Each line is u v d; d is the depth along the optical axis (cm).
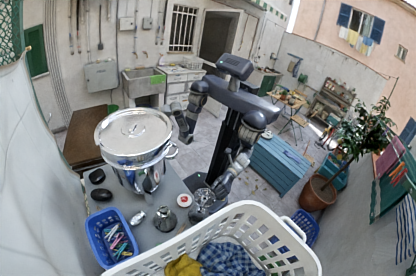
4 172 12.9
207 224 36.7
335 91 331.6
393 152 48.4
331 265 56.7
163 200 64.9
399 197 30.9
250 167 217.2
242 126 72.6
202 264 43.0
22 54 22.5
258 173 209.9
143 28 199.9
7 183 13.0
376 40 264.3
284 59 444.2
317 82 380.0
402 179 16.0
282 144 196.7
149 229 53.1
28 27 78.4
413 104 199.8
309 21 479.3
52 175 39.7
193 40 269.9
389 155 52.3
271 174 185.7
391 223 31.8
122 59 213.3
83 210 56.0
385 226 35.5
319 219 147.3
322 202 134.2
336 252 64.4
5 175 13.0
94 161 158.8
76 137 146.3
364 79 251.8
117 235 46.4
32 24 80.8
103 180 64.8
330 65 325.7
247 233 48.4
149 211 59.3
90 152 134.9
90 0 119.8
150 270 34.3
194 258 46.5
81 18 128.6
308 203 151.6
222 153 119.4
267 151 182.0
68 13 111.5
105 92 228.5
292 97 247.7
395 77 249.8
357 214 76.2
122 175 46.4
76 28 134.6
